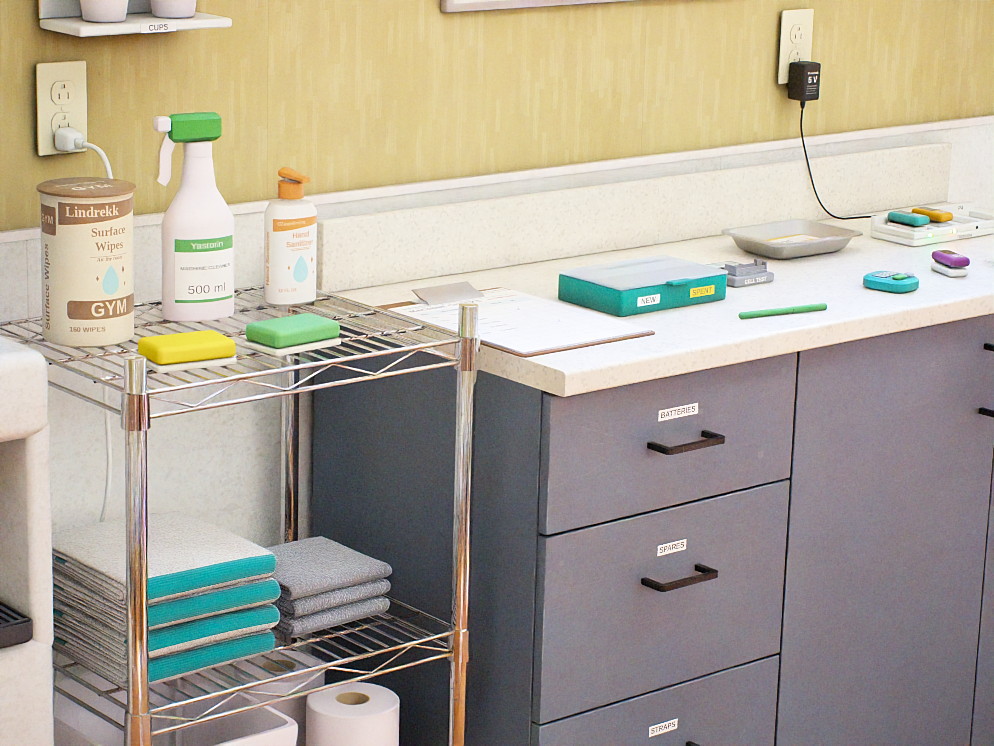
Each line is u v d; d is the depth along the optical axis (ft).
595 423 10.242
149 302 10.520
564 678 10.440
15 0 10.038
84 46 10.286
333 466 11.290
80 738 9.910
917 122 13.741
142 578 9.242
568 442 10.166
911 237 12.565
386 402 10.909
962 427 11.808
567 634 10.397
